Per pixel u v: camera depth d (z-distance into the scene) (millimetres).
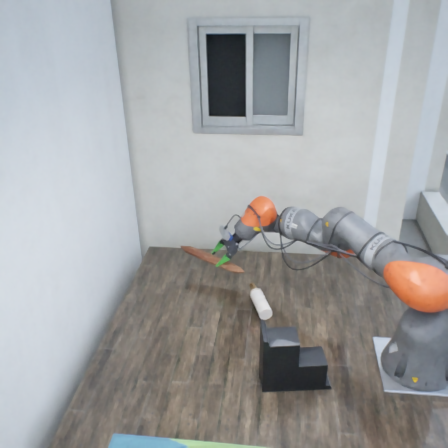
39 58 1502
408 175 2306
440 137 4184
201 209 2525
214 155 2370
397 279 1498
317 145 2286
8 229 1368
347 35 2039
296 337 1533
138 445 1434
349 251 1815
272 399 1578
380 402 1560
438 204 4176
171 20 2091
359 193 2380
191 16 2074
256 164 2368
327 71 2119
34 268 1523
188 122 2304
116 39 2156
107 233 2160
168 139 2357
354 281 2156
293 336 1537
